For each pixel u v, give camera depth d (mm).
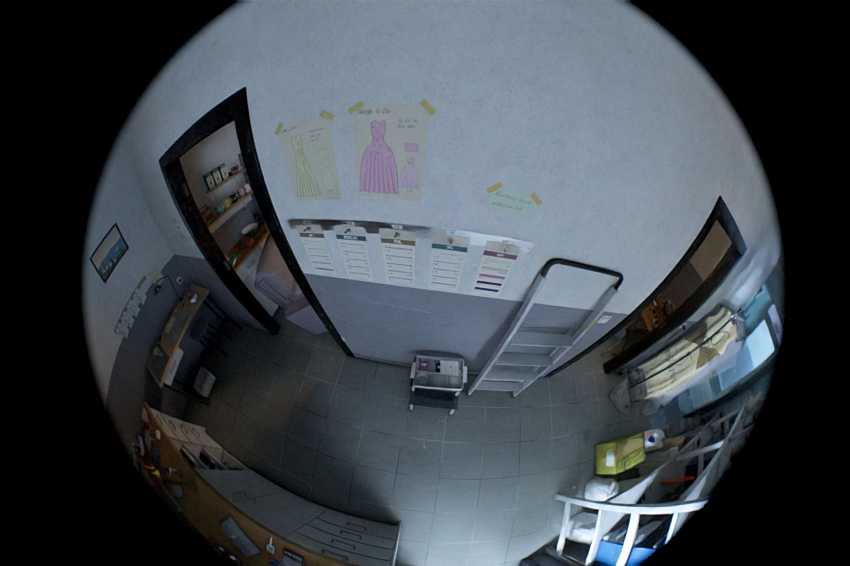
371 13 153
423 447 1347
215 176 986
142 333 534
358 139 460
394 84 337
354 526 630
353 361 1817
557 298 880
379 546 455
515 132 407
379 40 230
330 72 291
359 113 399
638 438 945
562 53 194
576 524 583
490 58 260
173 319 958
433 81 329
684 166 255
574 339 1004
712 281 566
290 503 620
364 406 1542
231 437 985
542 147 421
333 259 850
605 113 284
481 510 940
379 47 248
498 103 355
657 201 407
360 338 1480
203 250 879
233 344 1674
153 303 730
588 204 513
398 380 1741
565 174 463
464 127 420
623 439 1009
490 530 780
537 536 645
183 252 950
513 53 236
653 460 739
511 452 1312
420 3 135
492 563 480
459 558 563
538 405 1605
